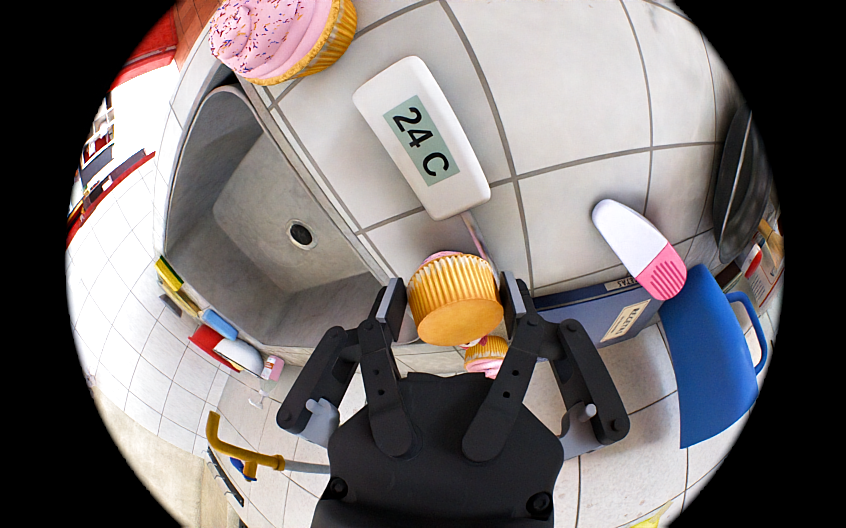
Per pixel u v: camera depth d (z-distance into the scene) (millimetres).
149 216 402
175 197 139
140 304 322
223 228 400
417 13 53
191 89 56
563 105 76
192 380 478
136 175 282
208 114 87
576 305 162
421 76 67
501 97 81
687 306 119
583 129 82
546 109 80
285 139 101
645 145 73
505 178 112
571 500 113
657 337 204
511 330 100
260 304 474
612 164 90
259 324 452
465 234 144
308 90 82
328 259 441
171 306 424
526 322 86
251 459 145
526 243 143
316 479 259
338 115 93
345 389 92
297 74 58
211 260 358
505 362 67
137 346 249
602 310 166
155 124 502
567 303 170
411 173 99
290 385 497
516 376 62
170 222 168
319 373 78
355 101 76
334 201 134
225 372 670
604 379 53
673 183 80
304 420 62
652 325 223
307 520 168
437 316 110
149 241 406
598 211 105
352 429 57
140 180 315
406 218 139
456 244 151
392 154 94
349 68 75
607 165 92
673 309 143
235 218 376
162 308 440
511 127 91
